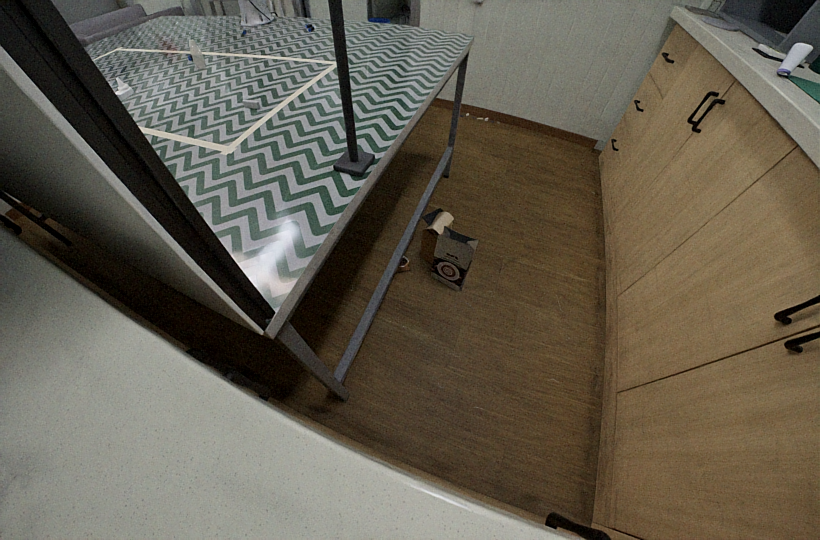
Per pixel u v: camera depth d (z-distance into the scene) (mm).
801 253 454
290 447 164
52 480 142
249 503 145
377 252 1354
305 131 624
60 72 115
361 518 143
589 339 1109
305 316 1168
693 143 874
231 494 147
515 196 1582
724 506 437
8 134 162
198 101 736
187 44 1066
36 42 103
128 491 143
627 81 1503
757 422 440
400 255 1083
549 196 1590
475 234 1421
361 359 1073
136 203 167
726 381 532
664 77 1168
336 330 1137
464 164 1733
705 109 844
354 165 533
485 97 1952
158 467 152
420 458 879
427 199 1251
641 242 1059
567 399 978
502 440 907
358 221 1462
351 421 945
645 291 941
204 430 166
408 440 912
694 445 549
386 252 1355
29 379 176
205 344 1084
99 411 168
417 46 957
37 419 161
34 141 149
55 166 172
